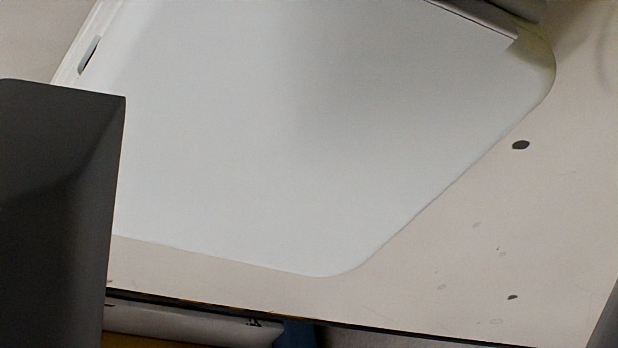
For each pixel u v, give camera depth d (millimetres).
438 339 269
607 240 238
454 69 152
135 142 154
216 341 801
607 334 62
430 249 228
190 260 216
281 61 144
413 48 146
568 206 222
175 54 140
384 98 155
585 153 205
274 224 179
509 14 150
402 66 149
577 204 222
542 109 190
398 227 187
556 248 237
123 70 141
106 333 756
